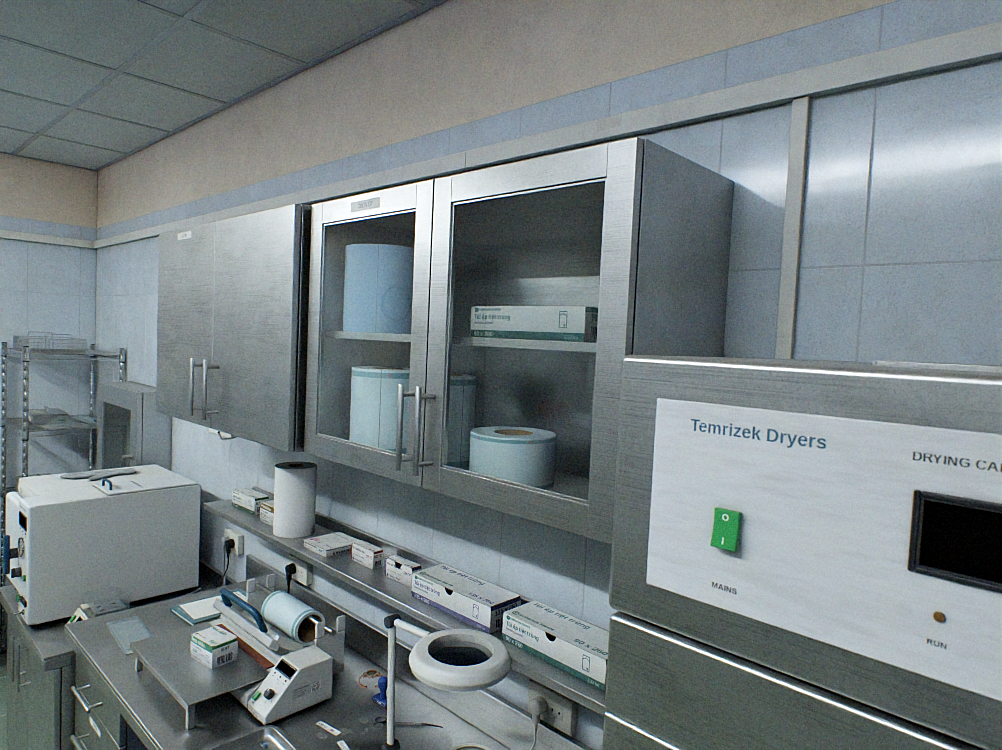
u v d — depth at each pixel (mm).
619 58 1328
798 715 471
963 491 401
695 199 1062
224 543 2524
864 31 1016
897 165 986
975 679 397
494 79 1573
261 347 1658
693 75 1215
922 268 965
